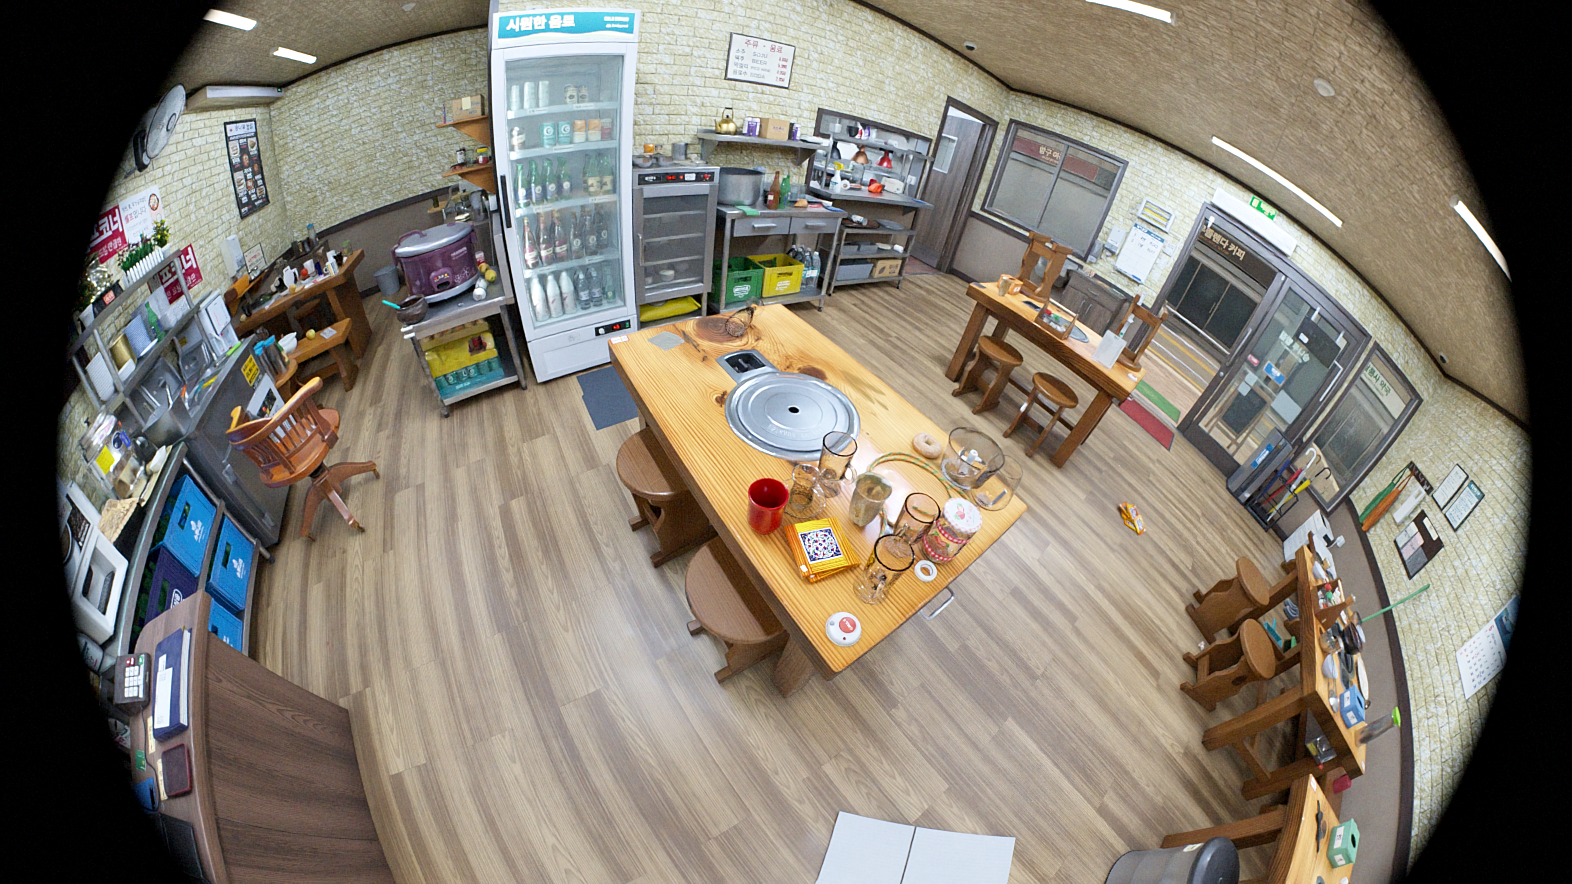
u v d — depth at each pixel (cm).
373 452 153.1
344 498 130.4
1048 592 166.1
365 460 148.4
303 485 125.5
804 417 109.6
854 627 69.2
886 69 239.0
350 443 152.5
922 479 101.1
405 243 129.8
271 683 44.2
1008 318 222.2
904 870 85.0
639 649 125.6
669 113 194.0
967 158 382.5
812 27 188.2
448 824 66.8
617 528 157.1
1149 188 254.2
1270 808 68.5
